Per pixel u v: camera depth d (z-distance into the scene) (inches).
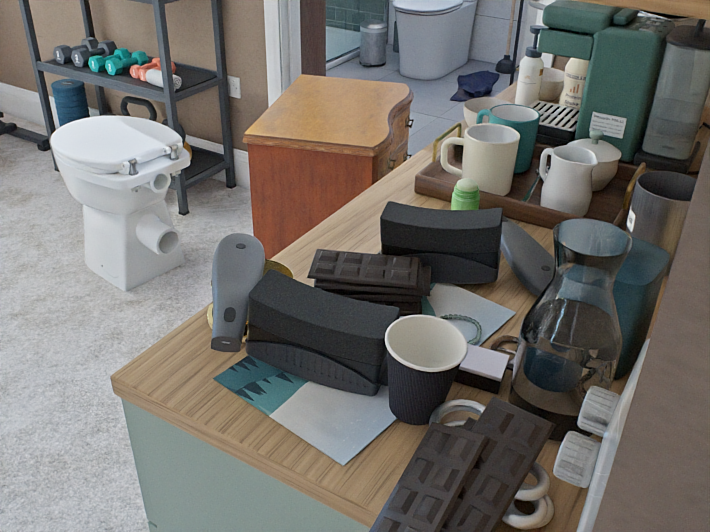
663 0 25.34
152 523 35.74
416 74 177.47
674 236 36.50
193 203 120.04
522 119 48.53
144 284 99.41
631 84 46.89
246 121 118.84
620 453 10.73
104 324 91.55
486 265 35.54
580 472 13.58
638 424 10.32
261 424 28.28
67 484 69.76
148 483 33.45
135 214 94.52
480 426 25.49
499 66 183.61
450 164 48.99
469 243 35.17
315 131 68.76
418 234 35.61
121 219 93.70
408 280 33.49
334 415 28.65
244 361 31.35
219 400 29.38
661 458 10.38
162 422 30.11
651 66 45.80
